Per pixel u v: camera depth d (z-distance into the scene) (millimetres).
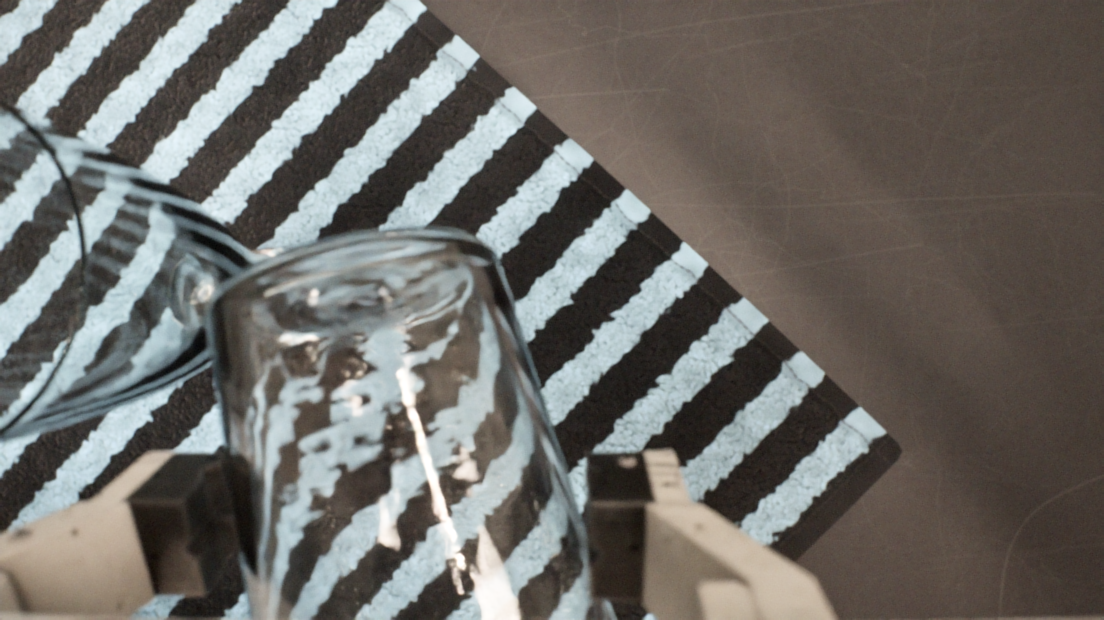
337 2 250
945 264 244
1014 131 244
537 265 245
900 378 244
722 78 248
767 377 242
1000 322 243
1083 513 241
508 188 246
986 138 244
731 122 248
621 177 249
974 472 242
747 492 241
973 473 242
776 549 240
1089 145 243
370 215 248
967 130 245
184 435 249
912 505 243
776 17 248
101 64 253
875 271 245
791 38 248
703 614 69
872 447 240
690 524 84
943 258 244
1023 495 242
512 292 245
